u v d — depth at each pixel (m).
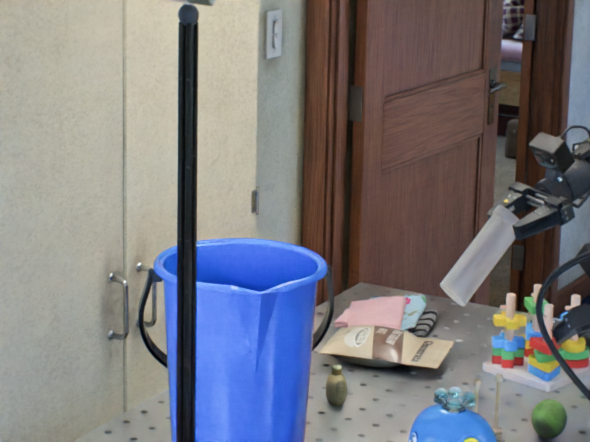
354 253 4.531
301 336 2.453
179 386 2.154
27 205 2.570
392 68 4.562
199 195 3.000
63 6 2.582
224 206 3.081
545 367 2.795
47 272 2.637
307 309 2.454
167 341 2.488
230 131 3.064
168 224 2.924
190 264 2.113
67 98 2.622
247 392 2.423
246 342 2.401
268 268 2.612
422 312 3.137
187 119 2.069
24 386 2.624
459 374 2.863
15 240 2.555
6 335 2.567
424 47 4.716
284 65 4.275
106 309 2.793
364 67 4.407
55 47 2.578
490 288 6.649
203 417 2.445
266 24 4.158
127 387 2.879
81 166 2.678
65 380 2.718
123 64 2.748
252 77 3.107
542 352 2.815
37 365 2.646
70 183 2.658
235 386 2.419
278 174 4.323
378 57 4.457
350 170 4.678
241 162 3.114
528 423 2.646
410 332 3.063
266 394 2.433
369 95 4.442
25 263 2.585
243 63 3.073
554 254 6.186
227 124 3.052
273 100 4.250
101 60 2.687
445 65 4.852
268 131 4.249
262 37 4.160
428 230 4.905
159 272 2.436
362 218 4.504
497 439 2.541
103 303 2.783
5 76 2.483
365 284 3.377
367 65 4.409
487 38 5.059
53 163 2.613
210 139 3.008
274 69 4.233
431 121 4.795
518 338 2.872
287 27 4.263
